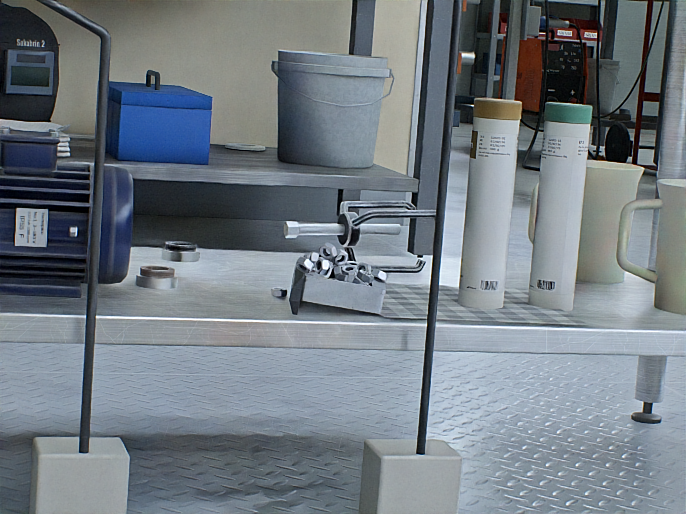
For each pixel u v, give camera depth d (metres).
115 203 1.739
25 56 3.729
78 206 1.731
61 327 1.642
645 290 2.101
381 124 4.397
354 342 1.724
